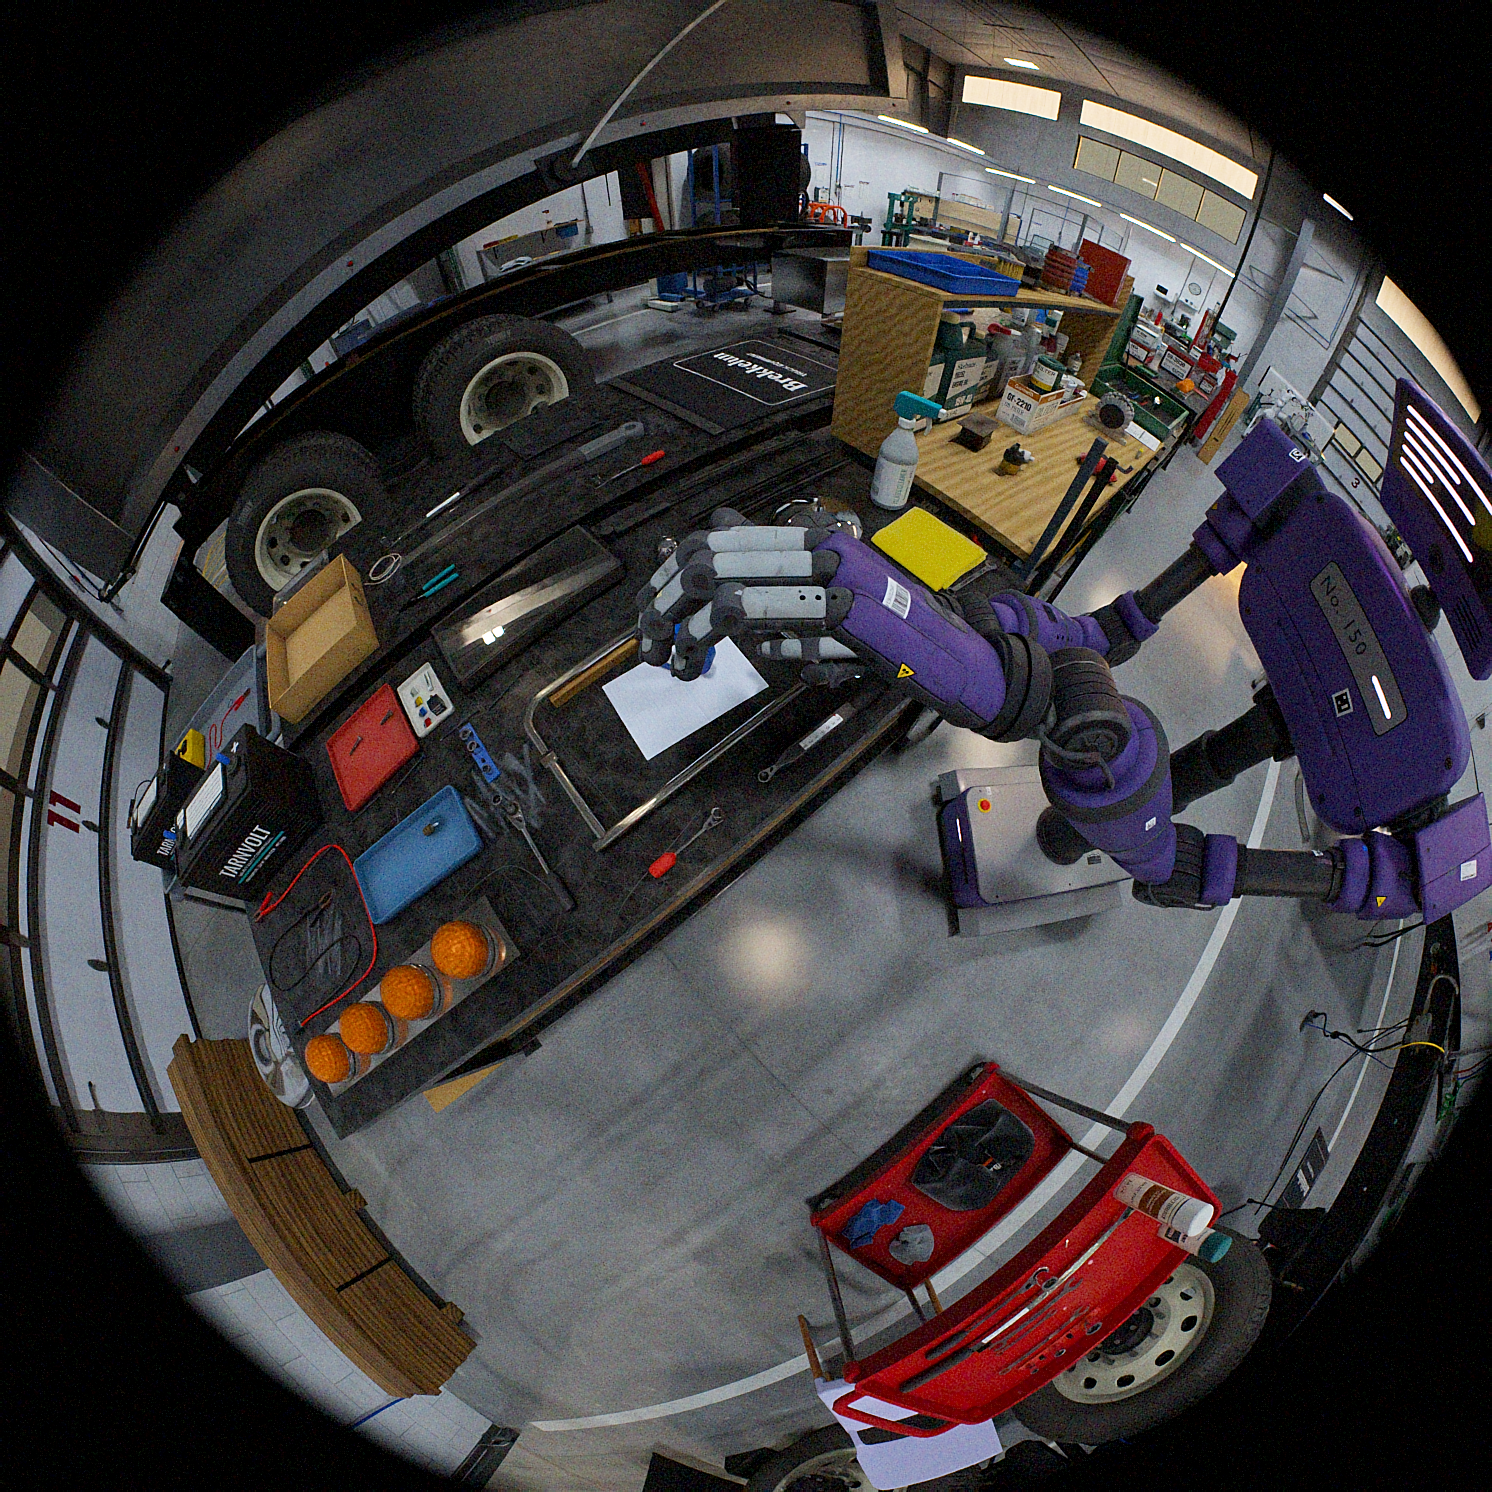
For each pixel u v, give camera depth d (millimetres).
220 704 912
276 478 1231
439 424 1729
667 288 3819
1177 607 2098
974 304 726
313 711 790
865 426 1096
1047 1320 327
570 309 4236
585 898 657
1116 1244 395
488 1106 1201
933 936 1465
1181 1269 435
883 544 921
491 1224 982
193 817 466
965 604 704
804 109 946
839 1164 1157
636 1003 1385
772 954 1454
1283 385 3095
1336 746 347
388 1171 1010
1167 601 706
